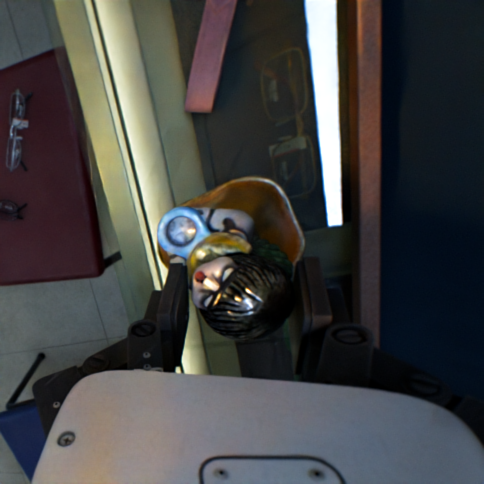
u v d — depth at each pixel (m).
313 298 0.131
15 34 1.045
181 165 0.419
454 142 0.172
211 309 0.152
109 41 0.239
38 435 1.022
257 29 0.325
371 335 0.116
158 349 0.136
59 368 1.453
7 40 1.060
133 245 0.267
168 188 0.259
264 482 0.082
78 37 0.230
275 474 0.082
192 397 0.106
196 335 0.293
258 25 0.338
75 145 0.684
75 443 0.105
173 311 0.147
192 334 0.294
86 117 0.246
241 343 0.434
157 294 0.169
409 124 0.175
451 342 0.202
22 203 0.770
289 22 0.329
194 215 0.169
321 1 0.303
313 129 0.351
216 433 0.094
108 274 1.218
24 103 0.678
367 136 0.172
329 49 0.326
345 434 0.087
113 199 0.260
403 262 0.197
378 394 0.094
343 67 0.327
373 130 0.170
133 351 0.138
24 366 1.521
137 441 0.099
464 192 0.177
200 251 0.168
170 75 0.390
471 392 0.207
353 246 0.201
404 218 0.189
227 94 0.367
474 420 0.097
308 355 0.130
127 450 0.097
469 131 0.169
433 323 0.202
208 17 0.188
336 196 0.364
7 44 1.064
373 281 0.193
